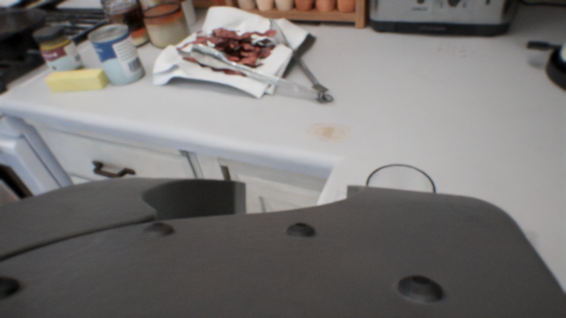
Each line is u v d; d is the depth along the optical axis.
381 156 0.499
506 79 0.602
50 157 0.915
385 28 0.782
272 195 0.664
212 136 0.586
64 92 0.772
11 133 0.831
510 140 0.491
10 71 0.817
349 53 0.744
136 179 0.078
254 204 0.706
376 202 0.058
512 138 0.493
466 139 0.503
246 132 0.580
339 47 0.771
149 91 0.727
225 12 0.849
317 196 0.619
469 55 0.677
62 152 0.849
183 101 0.680
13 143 0.838
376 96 0.612
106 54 0.716
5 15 0.998
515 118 0.524
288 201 0.657
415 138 0.518
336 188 0.463
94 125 0.686
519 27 0.738
